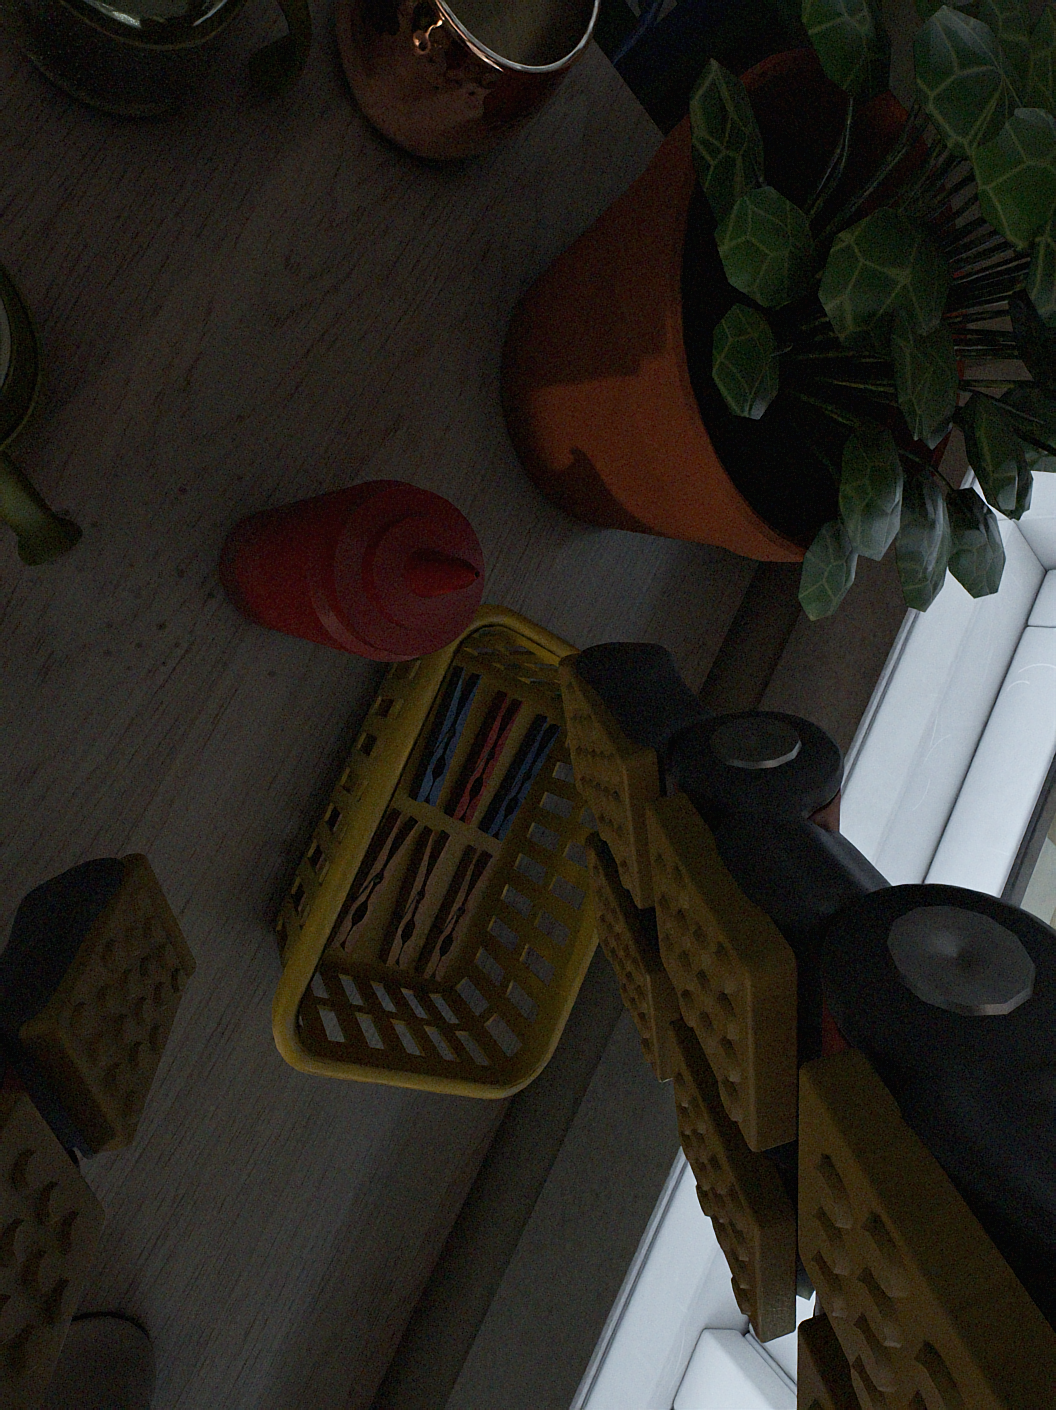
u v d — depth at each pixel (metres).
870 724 0.439
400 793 0.411
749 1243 0.061
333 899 0.306
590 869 0.103
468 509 0.413
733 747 0.066
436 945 0.421
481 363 0.406
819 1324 0.052
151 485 0.330
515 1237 0.453
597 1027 0.479
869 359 0.326
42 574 0.312
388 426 0.383
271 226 0.342
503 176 0.398
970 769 0.434
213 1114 0.381
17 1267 0.059
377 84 0.315
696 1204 0.387
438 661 0.318
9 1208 0.059
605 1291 0.391
